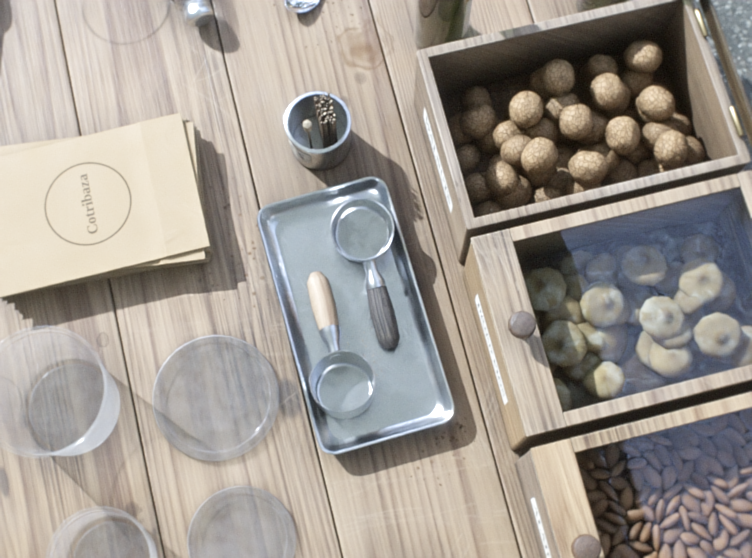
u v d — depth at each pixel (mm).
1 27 1153
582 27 1033
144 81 1136
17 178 1080
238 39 1146
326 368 1051
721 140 1018
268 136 1120
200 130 1122
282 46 1143
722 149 1021
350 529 1026
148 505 1034
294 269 1082
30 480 1041
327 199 1094
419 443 1044
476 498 1031
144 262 1063
